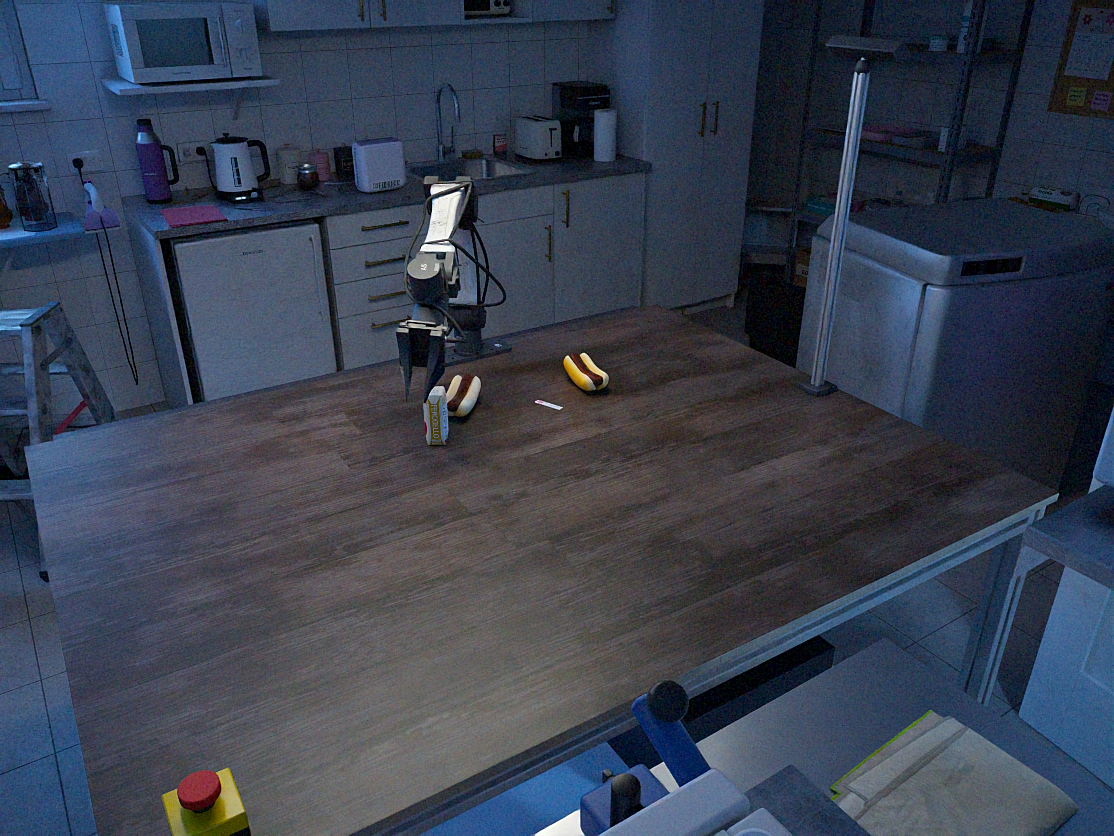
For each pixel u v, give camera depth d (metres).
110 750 1.027
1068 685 2.125
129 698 1.100
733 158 4.586
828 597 1.276
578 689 1.114
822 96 5.018
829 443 1.688
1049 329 2.754
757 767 1.020
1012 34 4.057
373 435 1.717
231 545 1.391
